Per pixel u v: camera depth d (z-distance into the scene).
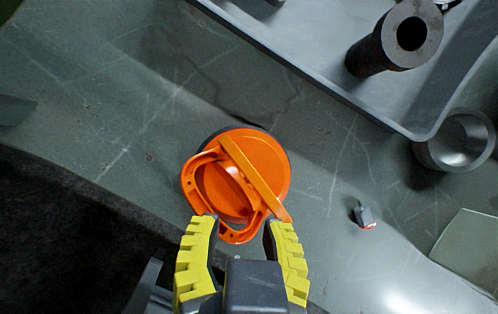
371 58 0.285
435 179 0.368
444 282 0.379
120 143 0.293
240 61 0.311
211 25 0.303
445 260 0.352
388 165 0.354
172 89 0.299
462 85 0.307
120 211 0.788
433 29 0.261
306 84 0.327
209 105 0.308
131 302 0.555
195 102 0.305
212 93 0.307
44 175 0.749
